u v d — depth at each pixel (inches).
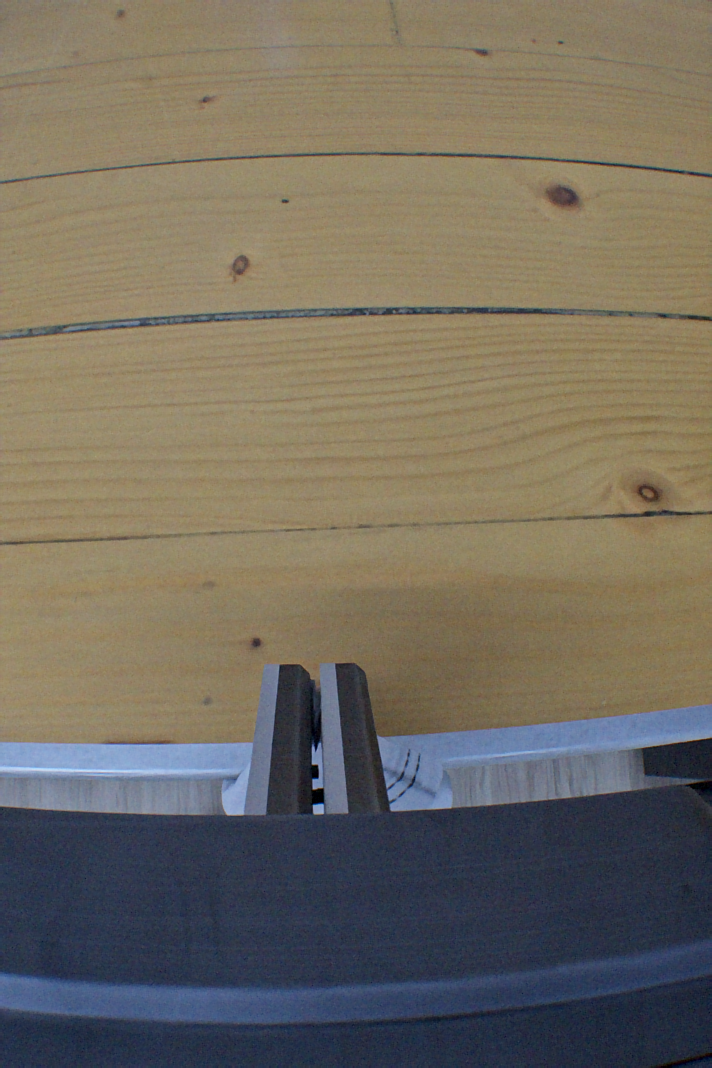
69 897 2.27
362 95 12.04
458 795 41.41
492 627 9.00
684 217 11.35
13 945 2.04
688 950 1.99
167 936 2.14
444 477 9.63
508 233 11.02
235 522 9.37
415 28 12.82
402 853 2.53
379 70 12.31
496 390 10.07
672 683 8.80
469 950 2.08
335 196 11.17
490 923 2.19
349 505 9.47
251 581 9.12
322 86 12.11
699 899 2.19
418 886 2.37
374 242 10.87
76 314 10.36
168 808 40.76
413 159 11.51
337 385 10.03
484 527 9.42
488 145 11.69
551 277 10.76
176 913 2.24
